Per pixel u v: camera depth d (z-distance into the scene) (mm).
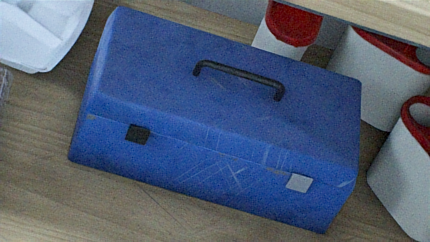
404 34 1171
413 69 1955
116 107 1733
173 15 2104
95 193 1804
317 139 1800
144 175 1830
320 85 1877
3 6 1967
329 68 2064
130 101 1730
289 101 1832
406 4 1148
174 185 1840
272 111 1807
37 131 1844
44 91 1900
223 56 1850
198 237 1812
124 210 1801
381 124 2069
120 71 1761
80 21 1968
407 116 1863
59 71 1937
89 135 1776
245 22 2151
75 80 1935
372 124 2078
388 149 1923
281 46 1914
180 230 1810
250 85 1828
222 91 1801
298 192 1821
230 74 1829
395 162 1914
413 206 1910
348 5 1151
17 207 1743
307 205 1841
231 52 1861
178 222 1818
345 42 2009
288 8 1944
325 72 1899
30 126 1846
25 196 1760
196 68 1793
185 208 1839
